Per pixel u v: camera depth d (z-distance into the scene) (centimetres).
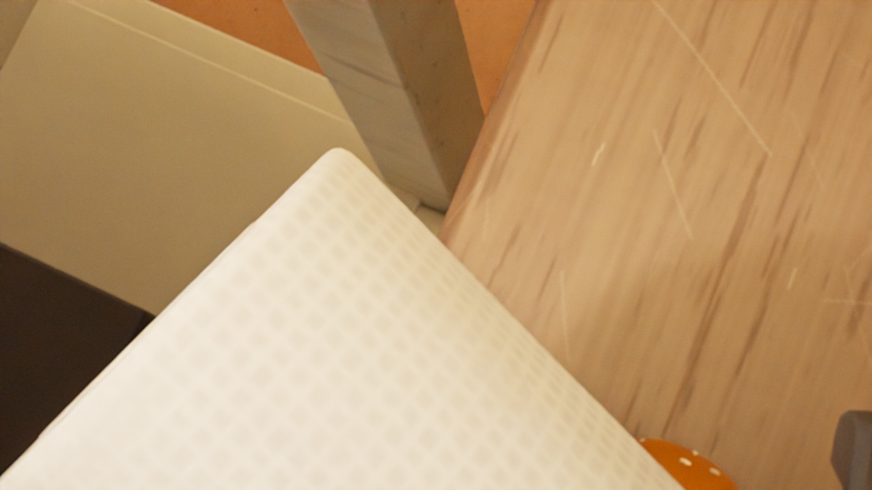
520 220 22.3
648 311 21.8
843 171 22.0
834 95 22.3
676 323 21.7
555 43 22.8
